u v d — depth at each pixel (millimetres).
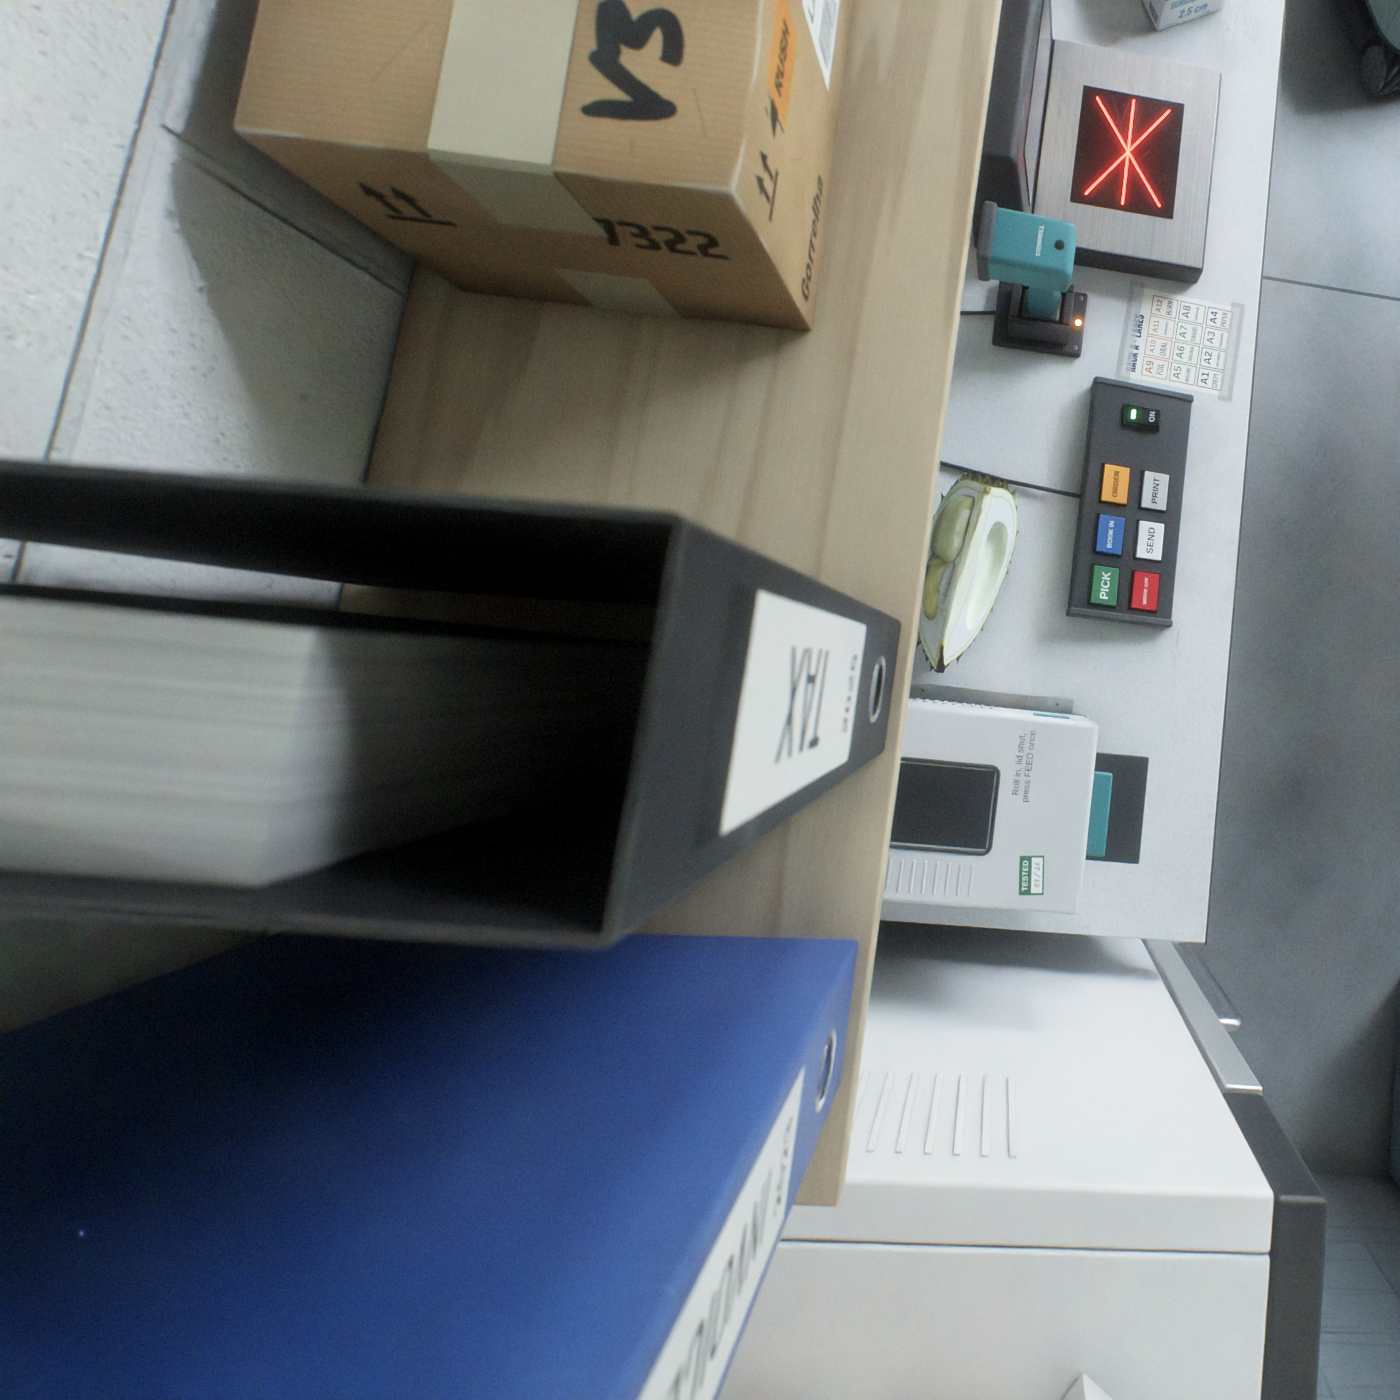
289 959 362
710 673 164
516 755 212
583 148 327
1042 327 998
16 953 300
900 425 470
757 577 187
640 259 392
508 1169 229
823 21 429
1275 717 1952
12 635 139
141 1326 171
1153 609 1000
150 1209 204
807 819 440
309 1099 256
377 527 176
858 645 327
